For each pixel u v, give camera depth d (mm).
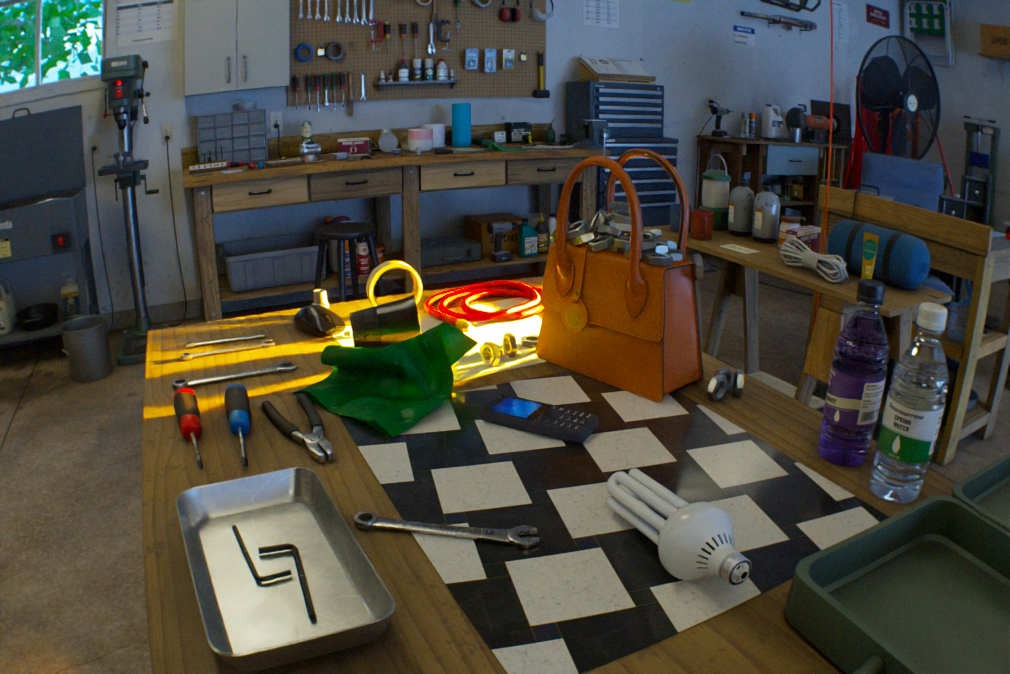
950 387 2277
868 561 534
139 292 3554
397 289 4553
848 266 2007
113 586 1696
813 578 504
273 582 532
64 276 3589
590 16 4566
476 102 4422
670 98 5045
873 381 682
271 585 528
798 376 3167
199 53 3378
